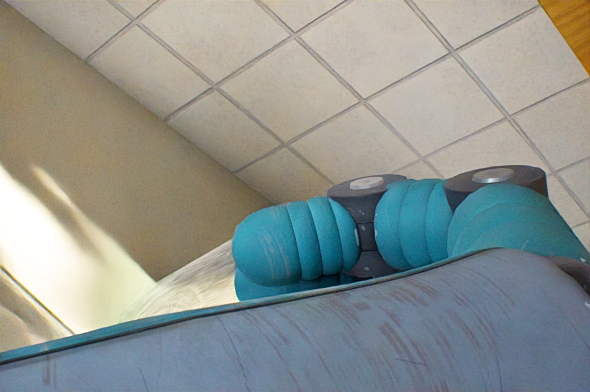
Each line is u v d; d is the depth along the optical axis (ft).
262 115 2.608
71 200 2.198
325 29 2.289
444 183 0.325
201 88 2.527
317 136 2.671
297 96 2.523
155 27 2.330
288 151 2.746
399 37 2.290
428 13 2.208
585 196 2.815
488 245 0.236
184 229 2.538
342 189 0.361
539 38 2.243
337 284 0.398
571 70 2.331
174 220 2.516
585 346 0.170
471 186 0.311
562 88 2.395
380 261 0.349
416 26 2.251
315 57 2.381
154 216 2.449
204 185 2.711
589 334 0.172
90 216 2.233
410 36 2.283
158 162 2.565
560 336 0.169
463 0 2.160
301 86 2.486
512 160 2.689
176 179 2.604
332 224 0.345
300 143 2.707
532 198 0.279
